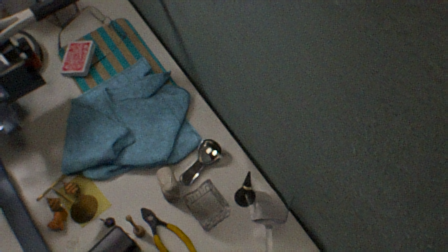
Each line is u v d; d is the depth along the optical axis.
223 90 1.145
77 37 1.354
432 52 0.465
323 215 1.022
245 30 0.829
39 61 1.126
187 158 1.216
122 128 1.196
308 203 1.065
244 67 0.935
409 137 0.580
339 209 0.920
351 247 0.982
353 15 0.541
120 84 1.289
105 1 1.404
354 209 0.855
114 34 1.355
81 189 1.179
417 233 0.700
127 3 1.403
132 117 1.219
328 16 0.585
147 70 1.283
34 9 1.037
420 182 0.615
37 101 1.273
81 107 1.239
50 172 1.196
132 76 1.297
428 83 0.495
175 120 1.233
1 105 1.120
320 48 0.644
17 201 1.122
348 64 0.607
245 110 1.083
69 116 1.232
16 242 1.127
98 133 1.184
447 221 0.611
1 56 1.055
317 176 0.923
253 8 0.753
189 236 1.138
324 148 0.819
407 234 0.730
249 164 1.211
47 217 1.151
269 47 0.783
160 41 1.424
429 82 0.493
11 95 1.117
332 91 0.682
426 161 0.577
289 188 1.126
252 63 0.887
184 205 1.168
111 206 1.164
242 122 1.157
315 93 0.732
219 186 1.188
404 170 0.633
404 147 0.602
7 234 1.134
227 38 0.927
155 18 1.323
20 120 1.251
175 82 1.301
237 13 0.818
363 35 0.545
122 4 1.401
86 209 1.102
